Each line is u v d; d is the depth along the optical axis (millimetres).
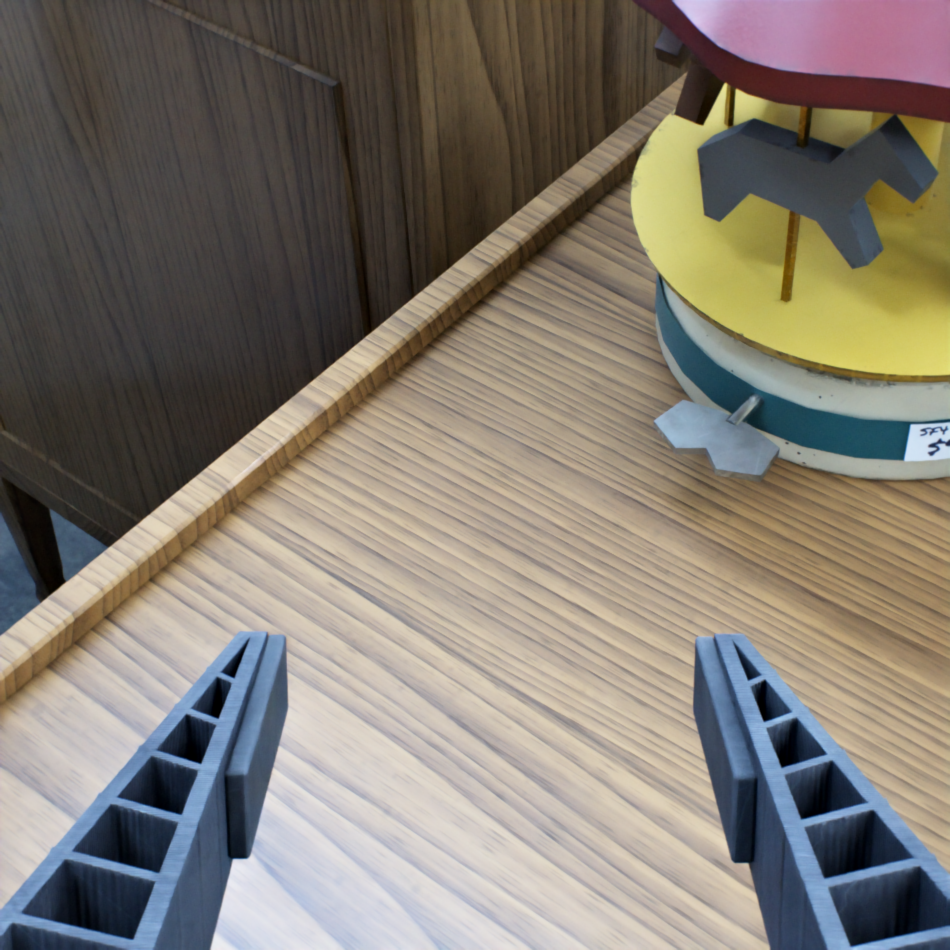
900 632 565
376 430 639
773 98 492
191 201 972
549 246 704
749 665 181
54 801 540
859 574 582
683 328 624
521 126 864
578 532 601
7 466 1399
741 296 586
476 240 878
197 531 605
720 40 492
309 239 917
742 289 589
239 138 903
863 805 148
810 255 598
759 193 556
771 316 579
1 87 1035
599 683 558
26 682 569
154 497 1248
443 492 617
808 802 156
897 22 478
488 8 800
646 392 645
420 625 578
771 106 656
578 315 675
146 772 157
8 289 1198
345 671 567
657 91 953
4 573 1621
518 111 856
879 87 479
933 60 474
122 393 1179
